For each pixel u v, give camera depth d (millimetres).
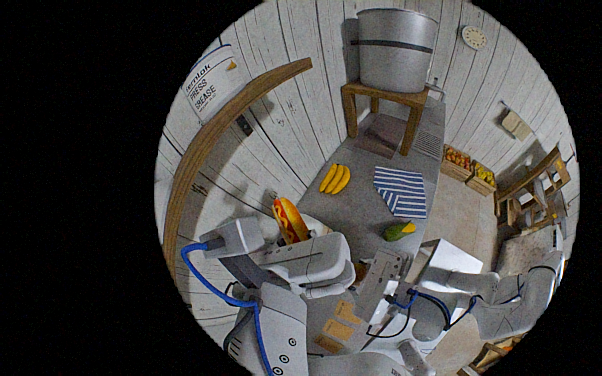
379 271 273
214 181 175
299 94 327
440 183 1483
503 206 1301
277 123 314
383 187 615
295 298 89
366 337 317
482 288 255
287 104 309
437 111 948
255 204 346
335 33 240
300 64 113
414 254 482
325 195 603
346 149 724
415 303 174
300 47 199
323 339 299
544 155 461
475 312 129
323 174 654
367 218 554
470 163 1340
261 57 128
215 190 182
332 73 389
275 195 433
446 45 506
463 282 376
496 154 1109
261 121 256
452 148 1466
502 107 641
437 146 718
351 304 394
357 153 709
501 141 934
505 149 957
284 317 61
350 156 701
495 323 59
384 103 966
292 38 151
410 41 225
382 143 740
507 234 1106
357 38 335
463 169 1306
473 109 914
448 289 479
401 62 311
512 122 622
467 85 746
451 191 1433
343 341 303
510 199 1112
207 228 160
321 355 57
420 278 533
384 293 165
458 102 969
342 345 289
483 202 1351
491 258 1011
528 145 633
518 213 1007
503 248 966
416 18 130
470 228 1217
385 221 547
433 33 187
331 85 430
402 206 574
